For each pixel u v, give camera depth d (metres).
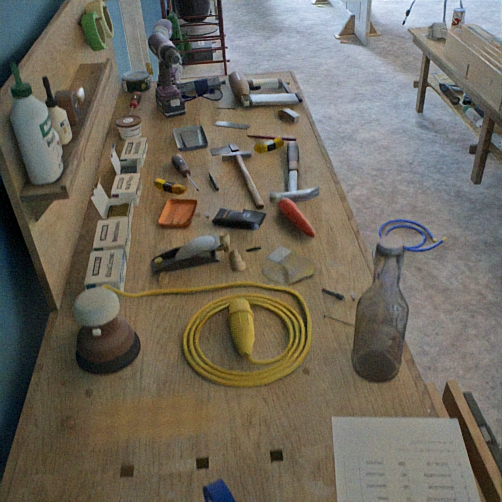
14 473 0.900
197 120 1.950
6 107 1.009
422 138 3.647
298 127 1.868
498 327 2.285
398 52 4.991
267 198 1.524
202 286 1.245
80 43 1.624
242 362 1.064
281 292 1.217
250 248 1.335
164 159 1.731
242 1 6.682
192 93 2.109
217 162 1.700
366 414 0.958
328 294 1.205
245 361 1.065
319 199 1.508
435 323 2.320
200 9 5.579
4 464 1.047
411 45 5.126
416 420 0.943
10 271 1.158
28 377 1.204
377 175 3.298
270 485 0.864
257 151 1.723
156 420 0.968
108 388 1.029
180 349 1.098
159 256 1.313
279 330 1.126
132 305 1.206
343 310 1.164
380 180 3.251
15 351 1.146
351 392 0.997
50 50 1.316
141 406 0.993
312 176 1.607
